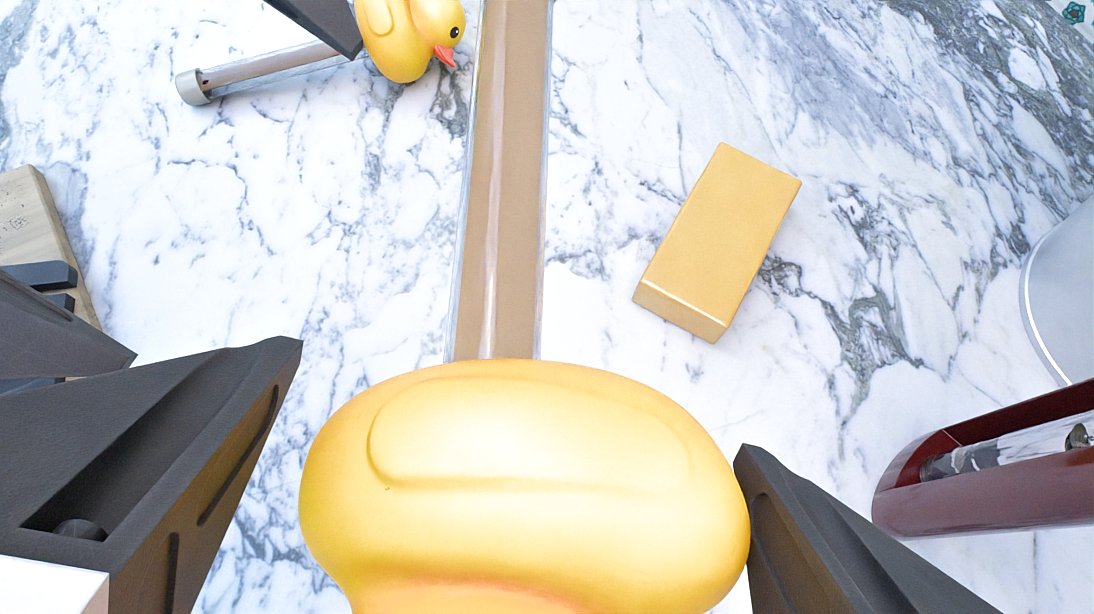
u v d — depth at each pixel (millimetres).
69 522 69
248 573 397
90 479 77
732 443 438
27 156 496
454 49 551
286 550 403
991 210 514
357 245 480
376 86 534
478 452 101
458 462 101
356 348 452
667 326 467
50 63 528
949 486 351
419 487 102
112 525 77
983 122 546
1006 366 467
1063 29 587
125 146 503
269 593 393
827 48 568
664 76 550
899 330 474
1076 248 431
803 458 437
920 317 478
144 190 490
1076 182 527
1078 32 586
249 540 404
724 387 452
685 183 512
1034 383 463
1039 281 467
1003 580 414
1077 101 558
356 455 110
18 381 408
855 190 516
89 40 538
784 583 108
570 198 503
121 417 85
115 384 91
